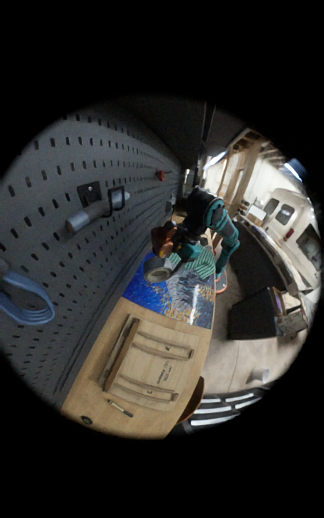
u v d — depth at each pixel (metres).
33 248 0.074
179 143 0.232
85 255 0.189
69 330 0.168
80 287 0.196
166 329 0.354
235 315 0.953
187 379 0.210
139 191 0.290
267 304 0.491
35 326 0.077
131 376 0.218
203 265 0.598
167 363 0.258
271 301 0.453
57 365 0.103
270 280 0.724
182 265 0.278
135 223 0.363
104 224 0.212
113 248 0.287
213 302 0.437
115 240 0.282
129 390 0.169
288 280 0.453
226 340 0.898
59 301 0.139
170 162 0.420
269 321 0.384
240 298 1.311
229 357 0.713
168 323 0.385
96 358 0.259
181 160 0.580
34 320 0.056
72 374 0.151
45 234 0.088
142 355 0.281
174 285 0.507
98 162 0.106
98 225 0.195
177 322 0.387
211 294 0.467
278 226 0.993
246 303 0.831
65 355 0.142
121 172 0.173
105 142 0.083
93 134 0.053
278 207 0.860
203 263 0.600
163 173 0.338
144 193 0.328
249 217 1.232
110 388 0.163
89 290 0.232
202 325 0.366
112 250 0.286
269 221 1.313
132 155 0.164
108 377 0.190
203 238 0.275
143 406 0.125
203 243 0.272
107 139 0.080
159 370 0.239
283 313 0.314
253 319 0.608
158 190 0.444
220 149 0.415
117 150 0.119
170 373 0.228
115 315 0.400
